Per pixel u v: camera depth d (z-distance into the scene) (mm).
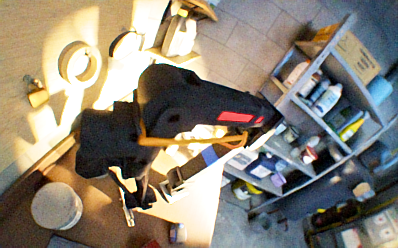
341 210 1411
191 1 438
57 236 217
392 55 477
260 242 1282
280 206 1339
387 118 734
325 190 953
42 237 196
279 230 1493
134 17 361
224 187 1559
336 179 884
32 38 136
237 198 1517
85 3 190
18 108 166
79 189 335
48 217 202
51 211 214
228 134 333
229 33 852
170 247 342
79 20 205
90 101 399
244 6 711
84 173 159
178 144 152
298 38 714
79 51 226
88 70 322
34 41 142
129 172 210
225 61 985
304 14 620
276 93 1020
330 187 918
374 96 516
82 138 113
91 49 255
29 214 209
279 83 760
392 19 354
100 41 302
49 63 197
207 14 641
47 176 300
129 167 201
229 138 203
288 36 745
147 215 386
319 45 484
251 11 720
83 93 349
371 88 526
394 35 400
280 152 877
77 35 225
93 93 395
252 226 1359
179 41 594
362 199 648
